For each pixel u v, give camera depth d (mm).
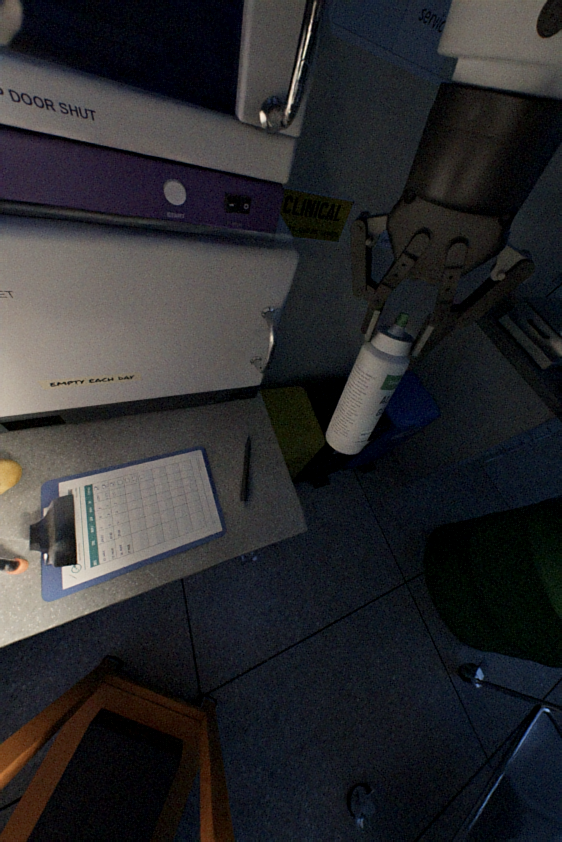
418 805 994
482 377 1221
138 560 398
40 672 904
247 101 205
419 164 170
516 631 1039
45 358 329
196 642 1049
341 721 1051
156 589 1096
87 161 208
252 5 171
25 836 631
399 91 499
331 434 355
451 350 1328
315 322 956
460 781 1060
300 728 1010
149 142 207
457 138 147
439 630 1315
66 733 721
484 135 141
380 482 1644
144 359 383
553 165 742
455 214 186
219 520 454
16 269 244
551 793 817
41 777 677
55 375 355
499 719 1200
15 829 632
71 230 240
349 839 908
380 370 281
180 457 489
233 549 442
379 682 1146
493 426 1212
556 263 1153
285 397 1060
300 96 182
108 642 983
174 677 985
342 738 1028
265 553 1273
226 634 1086
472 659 1291
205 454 505
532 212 862
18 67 164
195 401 520
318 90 462
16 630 332
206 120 207
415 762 1051
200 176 238
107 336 333
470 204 161
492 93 131
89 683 698
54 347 321
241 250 302
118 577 384
